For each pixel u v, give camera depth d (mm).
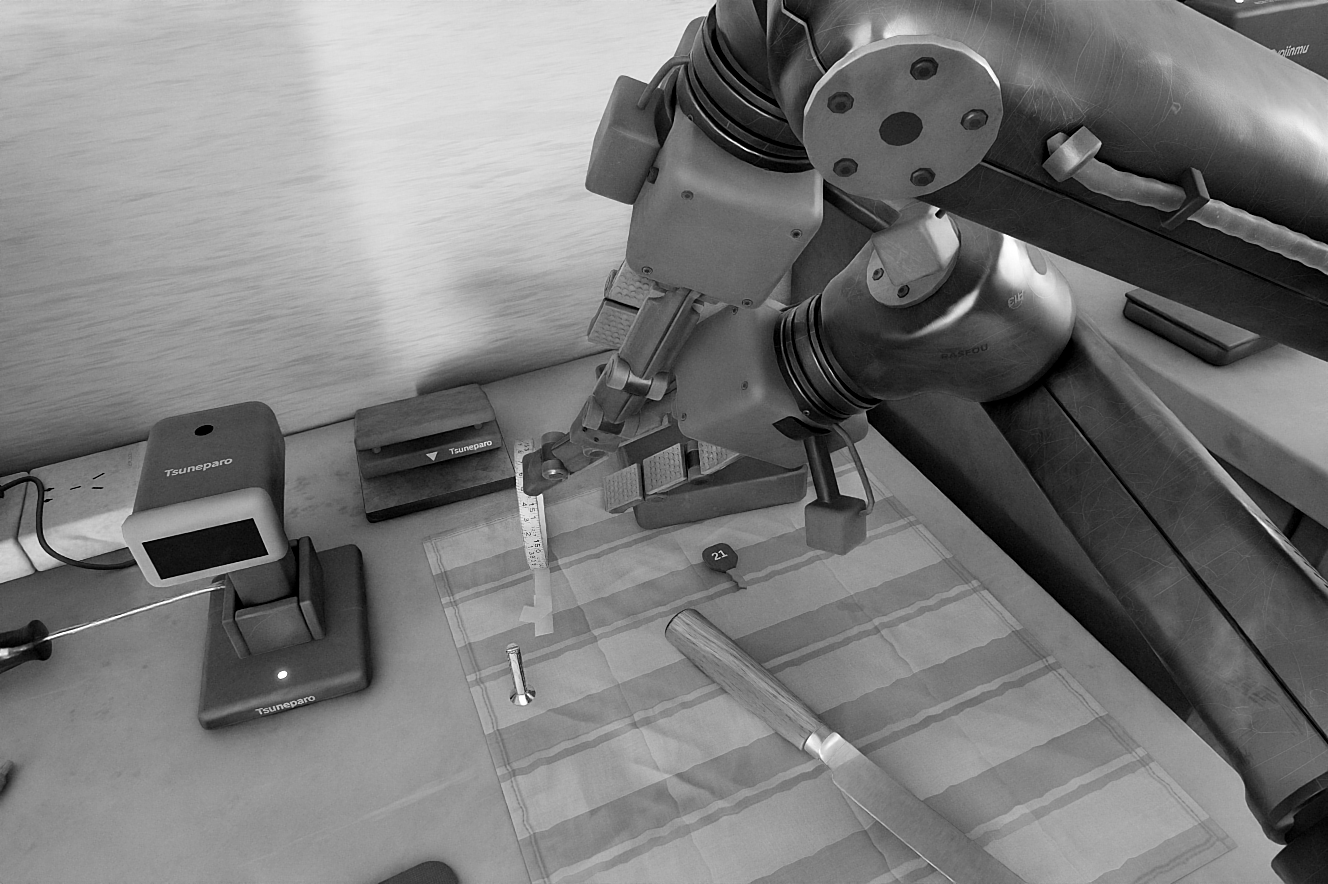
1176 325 531
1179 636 338
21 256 635
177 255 677
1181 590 343
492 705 556
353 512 703
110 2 578
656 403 493
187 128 634
